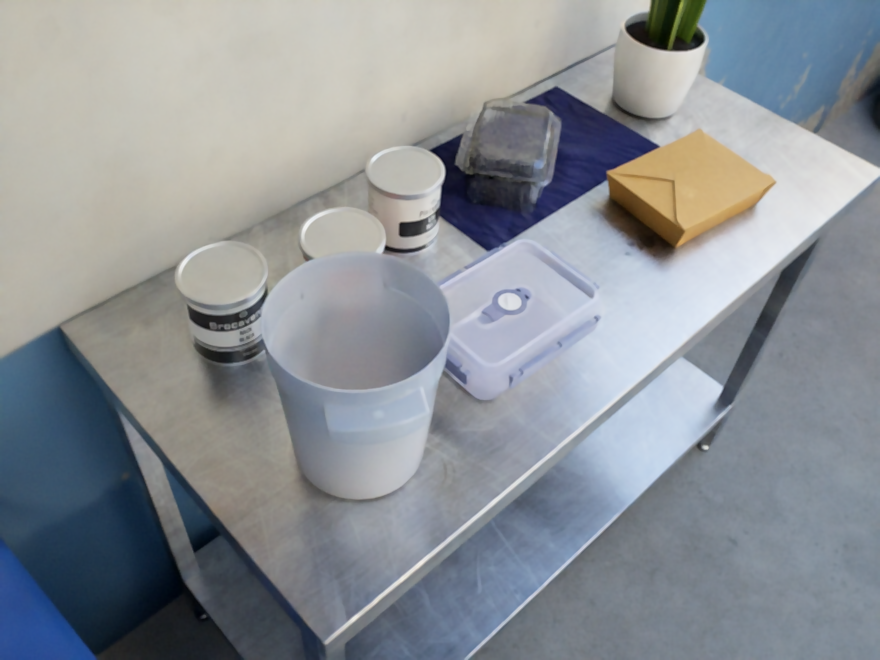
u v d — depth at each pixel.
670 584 1.791
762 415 2.118
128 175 1.014
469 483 0.938
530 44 1.444
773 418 2.114
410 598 1.528
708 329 1.162
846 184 1.365
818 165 1.396
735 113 1.487
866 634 1.739
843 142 2.981
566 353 1.078
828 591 1.801
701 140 1.330
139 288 1.109
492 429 0.990
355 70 1.183
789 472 2.005
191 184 1.093
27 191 0.929
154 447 0.970
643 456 1.771
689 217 1.200
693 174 1.264
